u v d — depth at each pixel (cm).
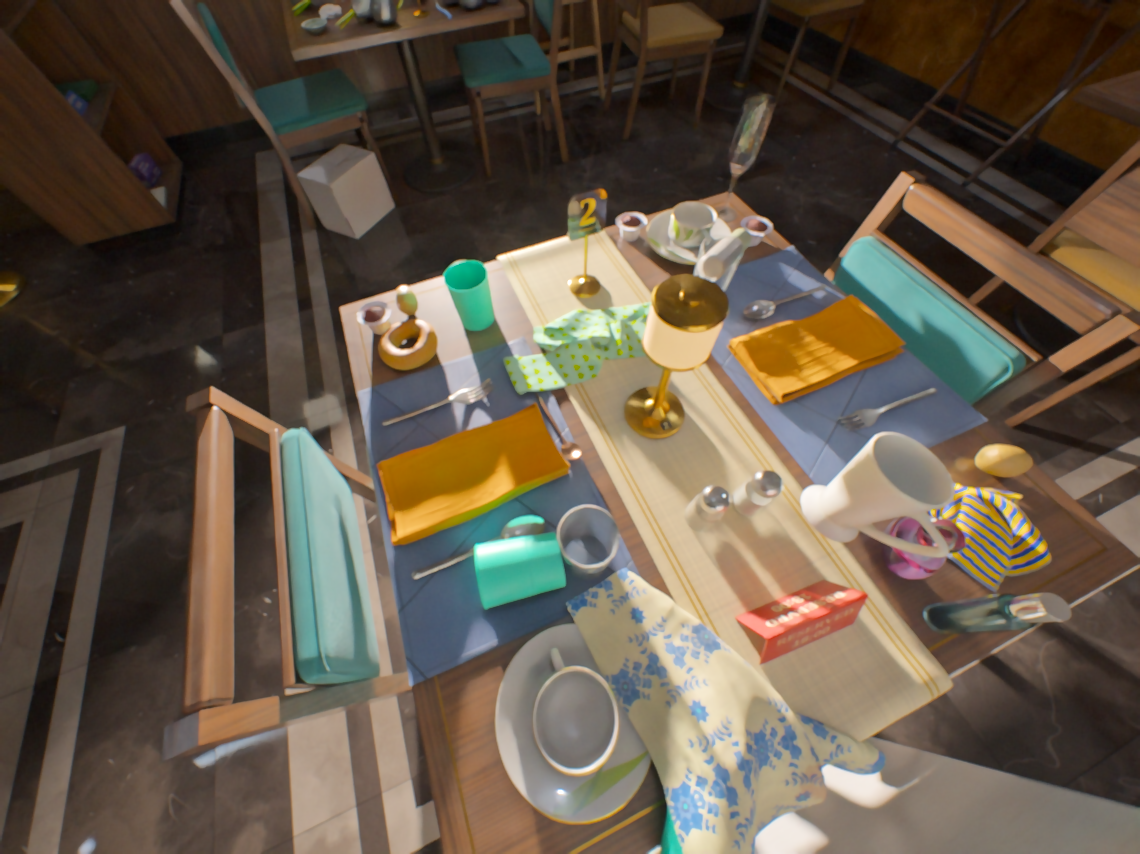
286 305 188.0
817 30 301.7
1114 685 105.9
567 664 47.4
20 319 189.4
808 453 60.5
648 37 212.3
